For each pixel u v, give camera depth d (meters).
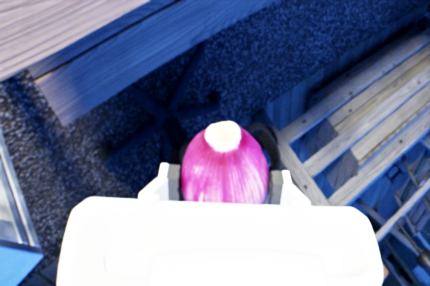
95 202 0.206
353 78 2.666
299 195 0.280
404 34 2.986
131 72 0.850
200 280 0.112
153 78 1.470
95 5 0.389
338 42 2.434
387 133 2.524
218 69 1.753
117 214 0.205
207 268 0.116
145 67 0.876
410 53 2.778
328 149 2.264
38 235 1.434
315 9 2.028
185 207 0.227
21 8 0.327
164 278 0.109
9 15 0.323
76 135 1.314
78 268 0.171
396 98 2.552
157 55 0.884
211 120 1.955
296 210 0.255
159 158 1.806
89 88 0.777
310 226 0.248
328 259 0.236
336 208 0.269
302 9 1.945
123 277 0.178
